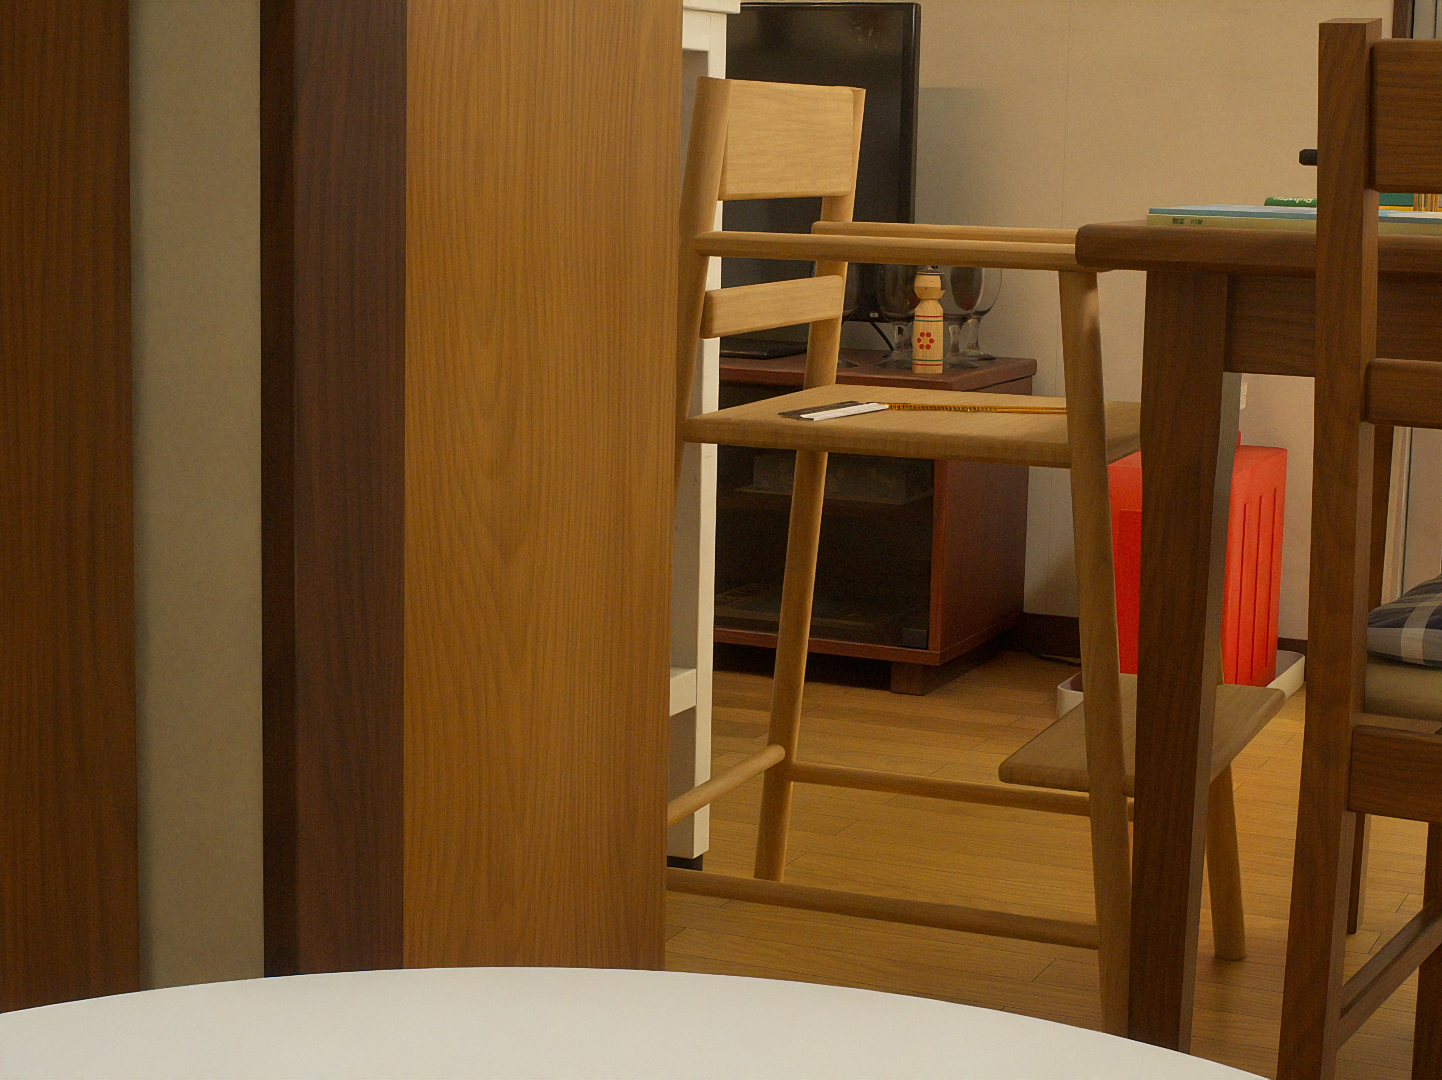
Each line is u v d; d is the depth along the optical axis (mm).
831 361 2495
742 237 2131
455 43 1163
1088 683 2052
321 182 937
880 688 3615
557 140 1258
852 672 3718
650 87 1346
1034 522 3864
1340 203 1544
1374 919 2581
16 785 911
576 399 1299
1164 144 3713
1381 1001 1794
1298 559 3708
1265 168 3658
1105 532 2045
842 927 2520
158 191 951
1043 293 3814
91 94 918
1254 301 1788
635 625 1381
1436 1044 1985
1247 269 1729
